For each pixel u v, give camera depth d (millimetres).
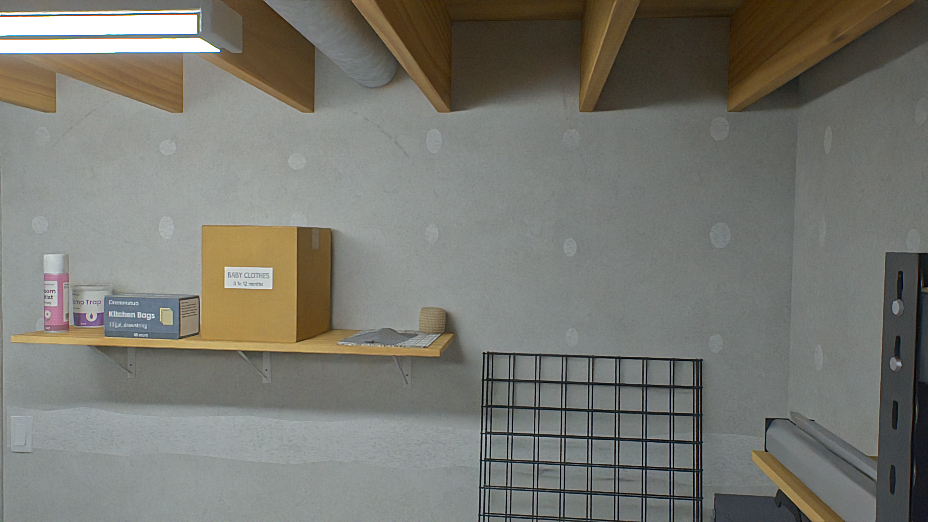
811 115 1779
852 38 1206
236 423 2067
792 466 1128
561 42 1929
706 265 1911
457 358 1992
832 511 1009
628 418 1948
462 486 2004
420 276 1994
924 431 413
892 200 1365
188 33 917
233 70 1511
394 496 2026
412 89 1977
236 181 2040
